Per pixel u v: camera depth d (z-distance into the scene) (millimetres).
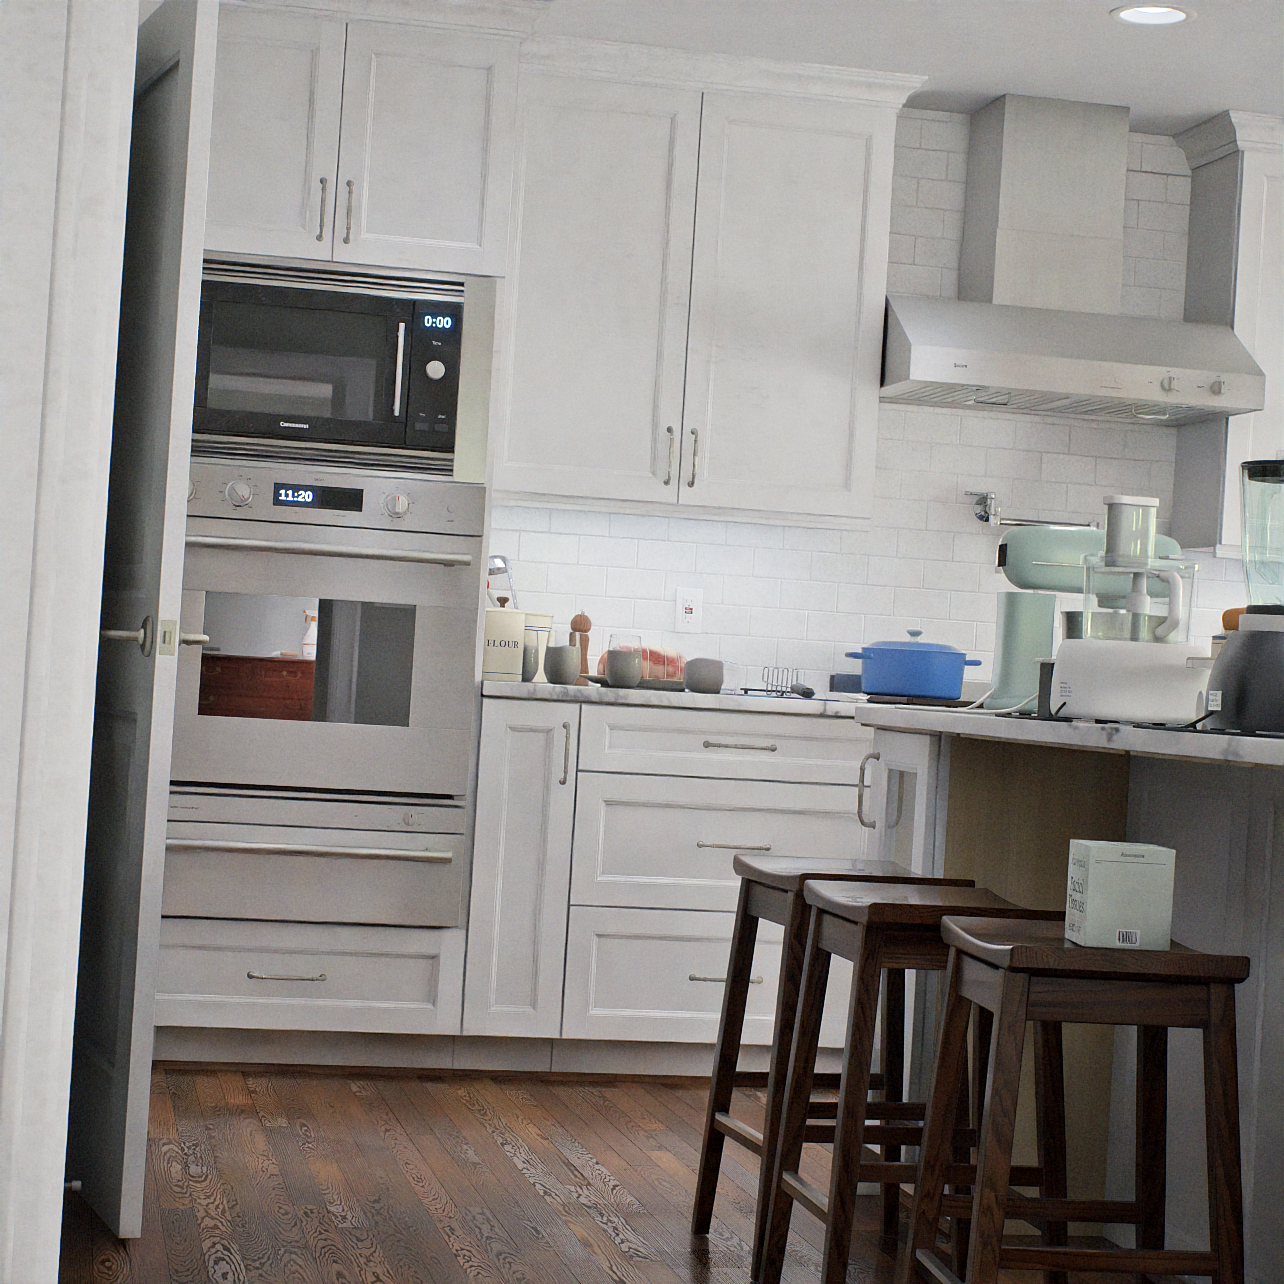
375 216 6048
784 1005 4270
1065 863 4761
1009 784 4740
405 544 6019
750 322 6542
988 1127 3240
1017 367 6444
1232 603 7133
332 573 5985
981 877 4729
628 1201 4827
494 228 6095
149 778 4230
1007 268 6713
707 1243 4508
